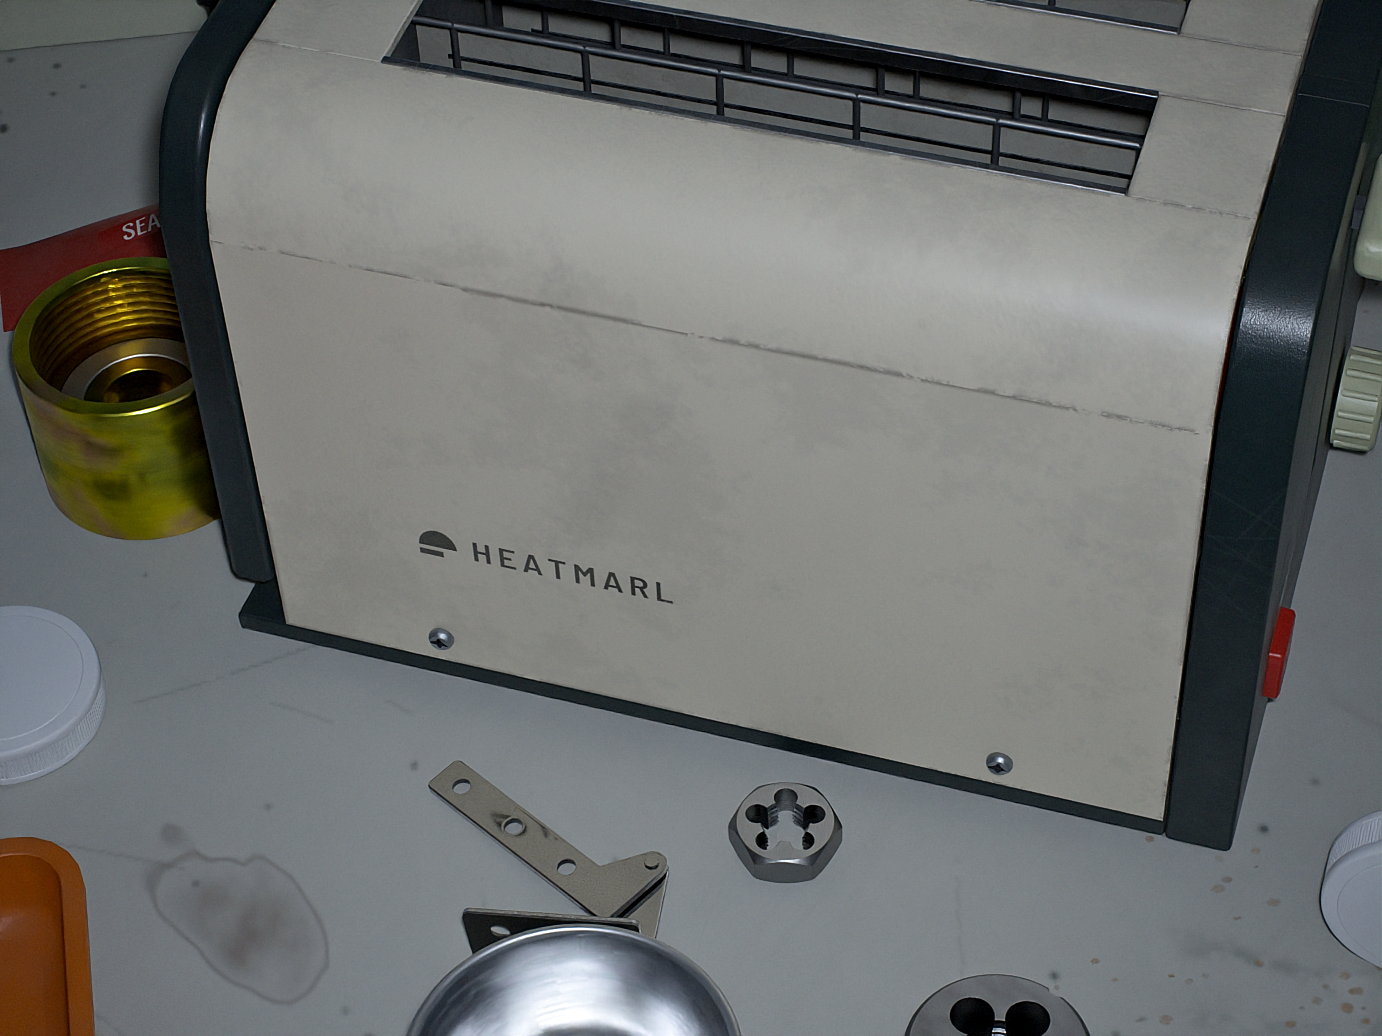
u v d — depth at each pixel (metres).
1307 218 0.677
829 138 0.700
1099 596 0.728
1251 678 0.732
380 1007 0.768
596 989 0.749
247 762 0.822
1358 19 0.723
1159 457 0.688
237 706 0.835
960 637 0.754
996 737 0.777
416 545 0.793
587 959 0.745
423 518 0.784
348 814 0.809
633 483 0.749
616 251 0.700
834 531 0.740
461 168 0.708
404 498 0.781
